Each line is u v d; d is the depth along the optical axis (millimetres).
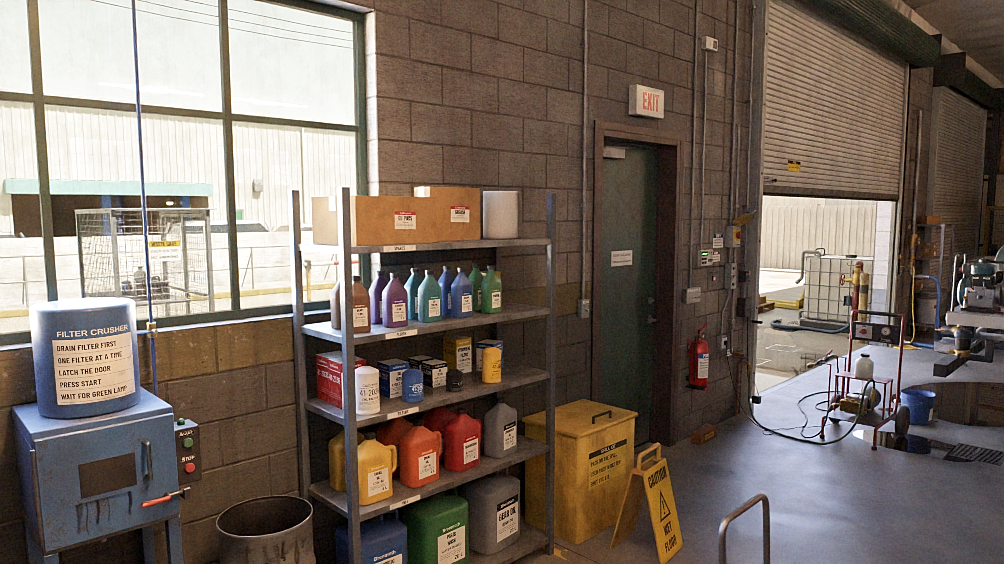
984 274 5284
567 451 3647
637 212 4929
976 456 4944
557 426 3710
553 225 3356
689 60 4991
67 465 1955
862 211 19339
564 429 3658
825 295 10316
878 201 8986
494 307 3213
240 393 2750
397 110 3187
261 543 2425
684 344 5273
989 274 5266
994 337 5722
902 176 8774
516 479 3499
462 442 3110
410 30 3203
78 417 2035
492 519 3339
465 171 3521
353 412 2609
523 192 3846
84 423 1999
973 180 12226
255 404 2801
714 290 5551
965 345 5402
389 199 2705
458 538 3187
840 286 10122
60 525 1953
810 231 20471
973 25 8889
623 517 3598
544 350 4088
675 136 4905
